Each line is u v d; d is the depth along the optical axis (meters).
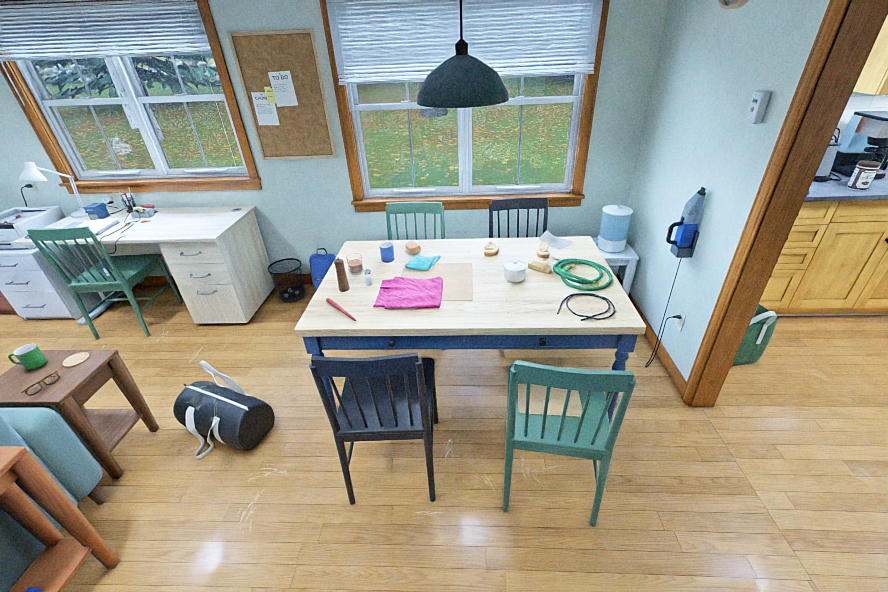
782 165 1.576
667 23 2.474
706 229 2.089
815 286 2.735
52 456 1.656
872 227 2.498
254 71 2.728
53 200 3.298
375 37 2.560
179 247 2.760
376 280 2.111
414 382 1.885
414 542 1.723
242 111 2.877
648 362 2.582
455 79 1.512
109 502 1.940
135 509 1.904
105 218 3.089
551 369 1.321
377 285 2.068
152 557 1.722
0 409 1.664
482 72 1.532
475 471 1.989
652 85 2.678
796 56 1.517
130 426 2.120
